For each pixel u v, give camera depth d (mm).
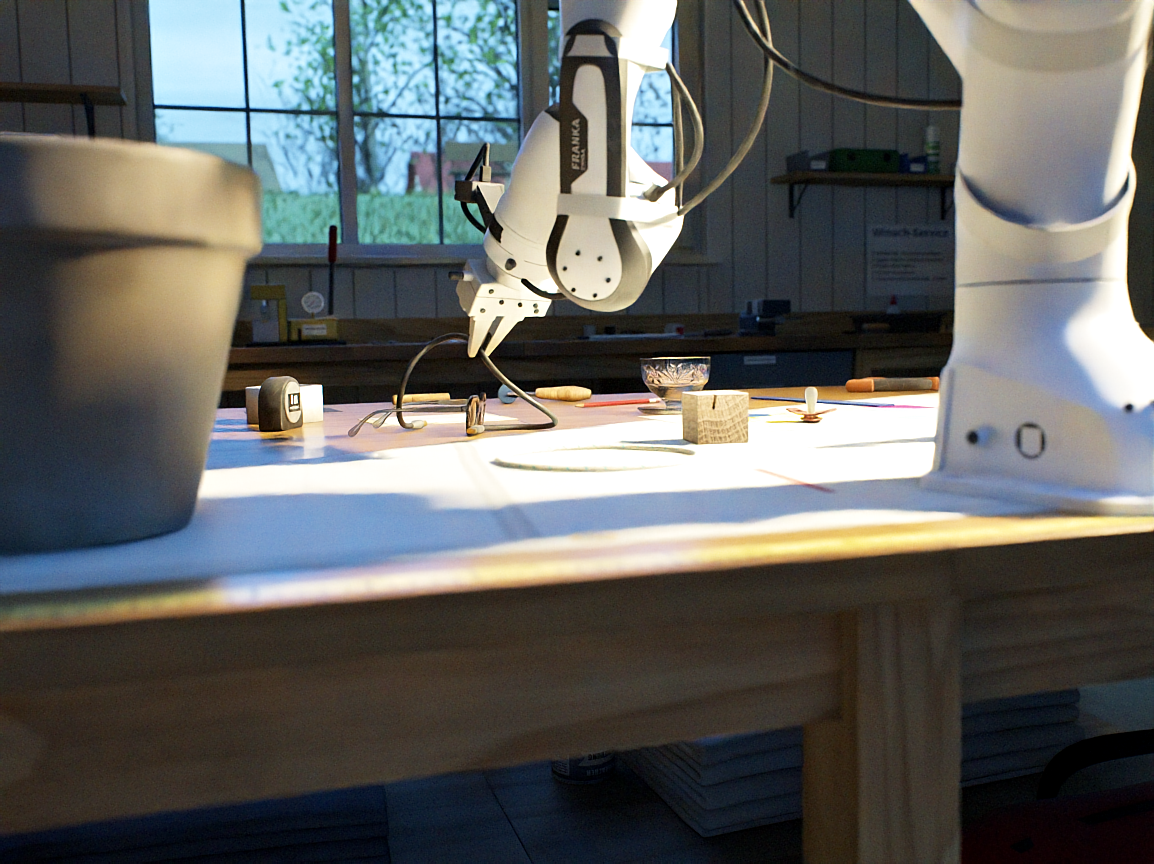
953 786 648
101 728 526
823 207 4237
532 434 1247
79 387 565
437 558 553
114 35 3470
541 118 1048
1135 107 715
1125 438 650
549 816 1652
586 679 597
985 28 690
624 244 982
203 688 539
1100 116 695
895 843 639
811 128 4197
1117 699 2658
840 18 4198
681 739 617
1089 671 696
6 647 438
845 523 627
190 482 643
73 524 586
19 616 451
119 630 450
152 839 1406
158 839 1407
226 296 633
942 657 639
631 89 944
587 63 929
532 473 889
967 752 1691
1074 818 1063
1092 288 717
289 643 470
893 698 632
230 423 1527
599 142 951
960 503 691
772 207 4174
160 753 535
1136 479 648
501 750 586
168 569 538
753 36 830
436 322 3812
